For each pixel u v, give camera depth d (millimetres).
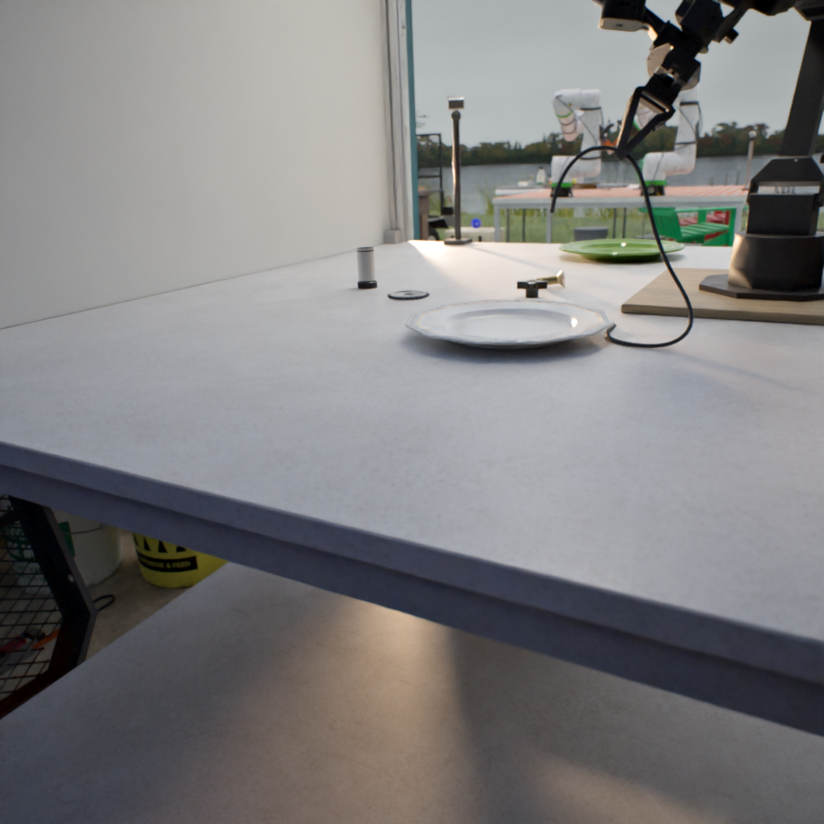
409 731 1062
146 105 1275
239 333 1004
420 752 1023
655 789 947
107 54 1195
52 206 1142
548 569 401
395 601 469
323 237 1779
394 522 460
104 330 1056
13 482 656
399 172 1987
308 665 1211
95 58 1177
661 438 577
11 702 1462
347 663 1212
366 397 708
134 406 708
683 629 365
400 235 2032
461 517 463
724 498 474
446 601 448
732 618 352
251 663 1222
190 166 1379
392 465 547
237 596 1415
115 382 792
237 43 1448
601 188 5712
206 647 1267
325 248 1792
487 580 415
